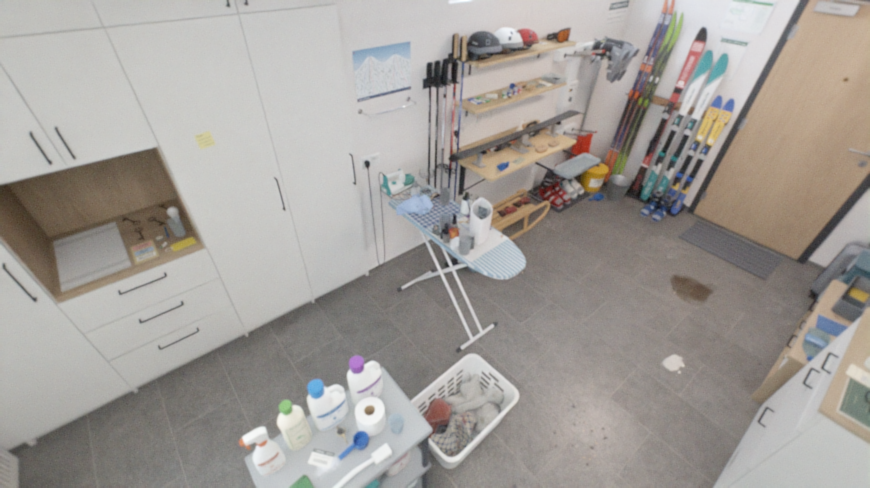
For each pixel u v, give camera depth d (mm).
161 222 2373
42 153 1583
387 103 2584
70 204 2248
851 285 2664
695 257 3604
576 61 3603
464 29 2676
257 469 1429
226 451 2227
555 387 2572
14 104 1490
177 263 2210
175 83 1778
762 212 3644
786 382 2335
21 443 2182
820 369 1859
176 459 2190
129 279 2087
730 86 3470
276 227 2502
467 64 2852
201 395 2482
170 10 1639
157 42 1665
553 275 3385
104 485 2084
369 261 3265
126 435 2284
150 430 2309
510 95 3065
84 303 2006
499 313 3047
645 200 4311
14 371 1960
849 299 2512
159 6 1611
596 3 3439
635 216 4090
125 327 2207
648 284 3323
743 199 3722
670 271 3453
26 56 1448
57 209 2222
